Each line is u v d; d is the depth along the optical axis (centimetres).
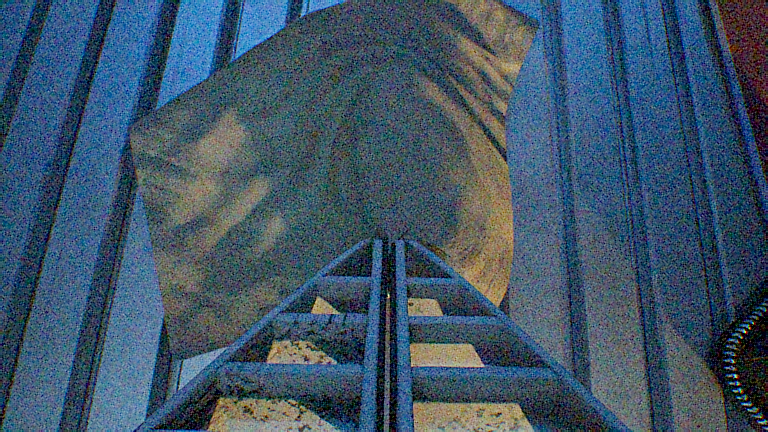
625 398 17.8
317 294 9.0
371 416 5.9
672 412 17.7
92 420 16.9
